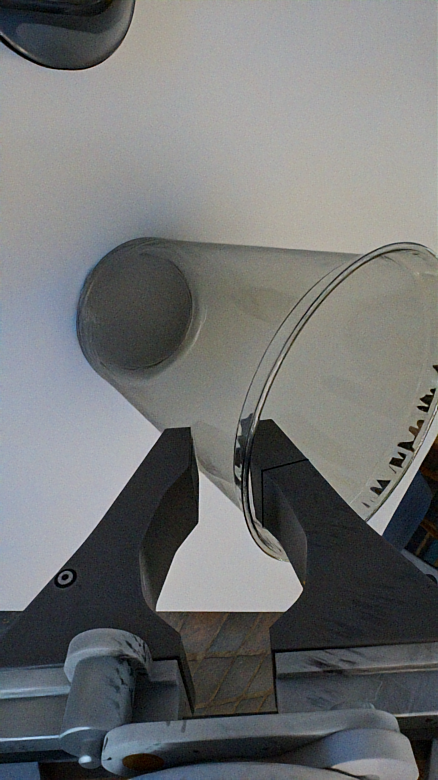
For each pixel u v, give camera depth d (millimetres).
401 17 319
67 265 234
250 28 252
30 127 203
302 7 267
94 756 82
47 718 96
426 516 3195
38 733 94
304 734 77
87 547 126
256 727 78
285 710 92
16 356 234
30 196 213
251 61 259
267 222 307
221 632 2021
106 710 84
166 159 248
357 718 77
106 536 129
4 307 222
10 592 282
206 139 258
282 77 275
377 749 73
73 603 113
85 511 296
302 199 320
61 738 83
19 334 231
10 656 104
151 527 132
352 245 372
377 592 107
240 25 248
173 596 385
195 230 274
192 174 260
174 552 152
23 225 215
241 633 2136
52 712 96
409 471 611
